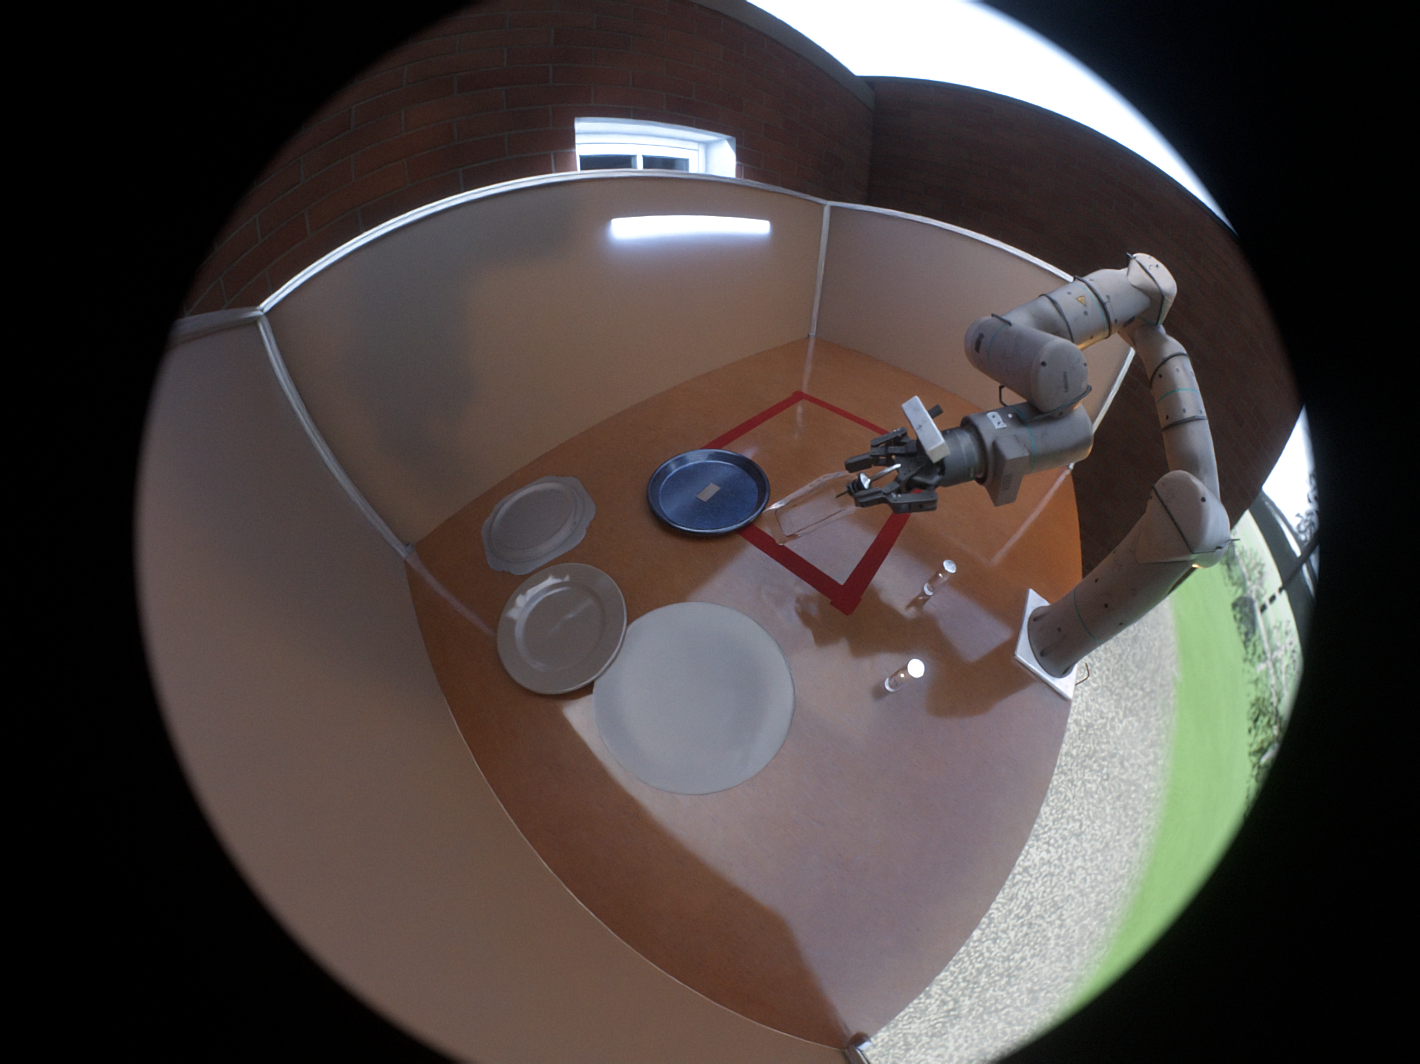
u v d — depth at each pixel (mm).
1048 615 420
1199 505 112
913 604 519
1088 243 511
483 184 321
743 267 874
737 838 307
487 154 266
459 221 295
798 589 542
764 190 696
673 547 594
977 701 399
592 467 739
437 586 522
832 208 891
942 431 363
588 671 427
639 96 333
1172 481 158
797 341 1320
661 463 744
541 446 762
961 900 195
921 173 885
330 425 307
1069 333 244
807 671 454
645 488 692
